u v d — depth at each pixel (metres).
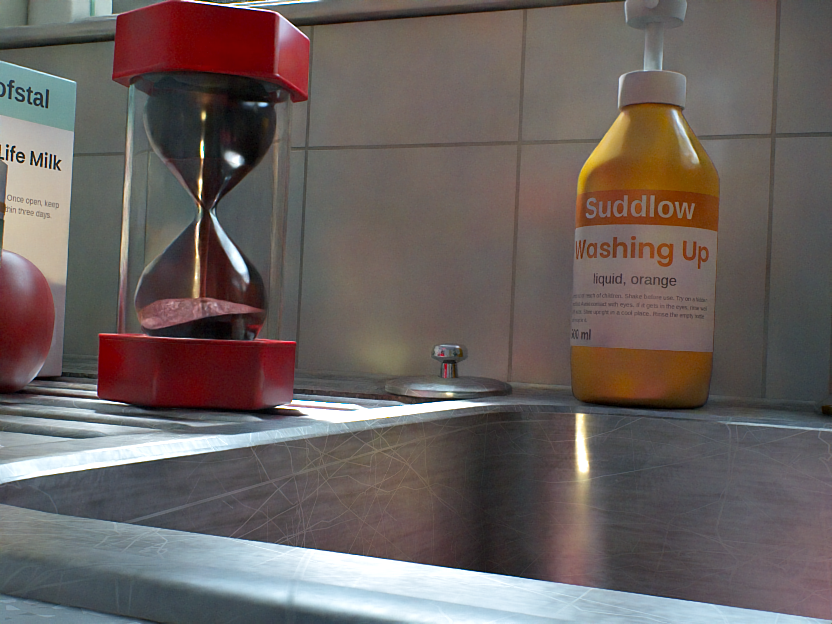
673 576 0.505
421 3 0.718
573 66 0.690
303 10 0.752
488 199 0.709
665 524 0.508
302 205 0.763
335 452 0.370
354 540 0.380
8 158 0.608
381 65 0.743
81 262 0.838
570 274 0.686
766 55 0.643
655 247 0.528
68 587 0.135
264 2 0.945
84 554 0.143
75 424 0.395
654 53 0.560
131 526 0.172
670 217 0.528
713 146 0.654
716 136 0.653
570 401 0.562
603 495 0.520
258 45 0.457
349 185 0.749
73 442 0.282
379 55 0.744
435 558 0.443
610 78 0.680
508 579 0.147
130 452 0.277
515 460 0.515
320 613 0.122
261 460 0.328
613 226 0.535
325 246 0.755
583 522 0.521
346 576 0.145
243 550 0.158
